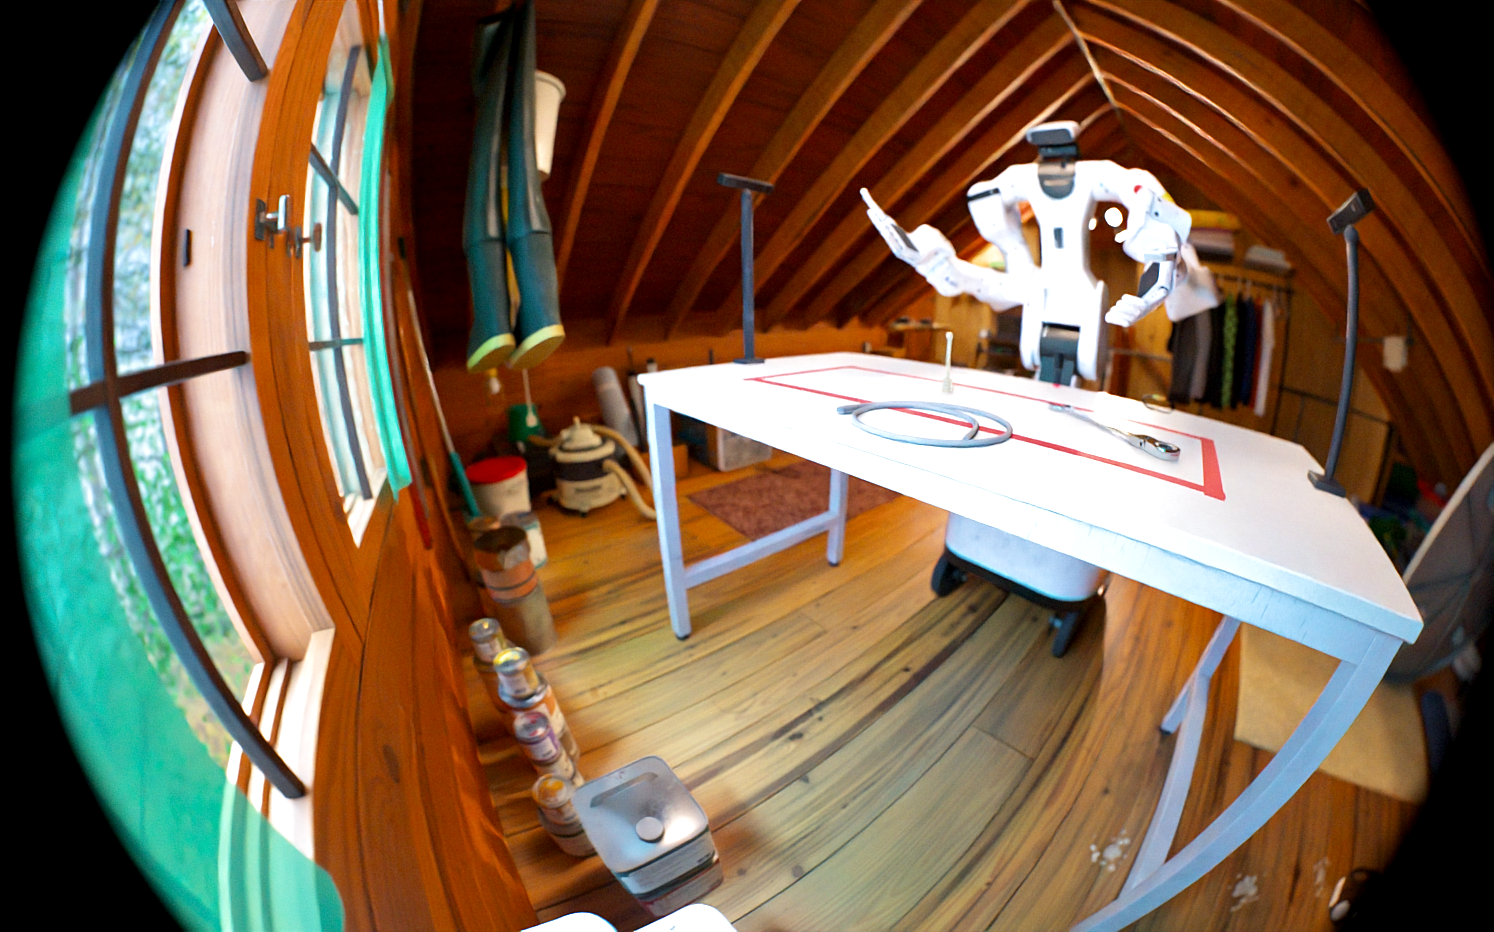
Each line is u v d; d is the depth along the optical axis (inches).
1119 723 30.38
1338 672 5.00
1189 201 98.52
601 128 53.61
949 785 29.02
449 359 91.69
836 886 21.65
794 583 59.84
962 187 109.80
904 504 82.84
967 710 36.71
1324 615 5.61
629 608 54.20
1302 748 5.12
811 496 86.96
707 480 96.26
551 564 63.32
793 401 27.47
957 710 36.92
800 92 65.40
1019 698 36.91
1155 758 24.95
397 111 33.43
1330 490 10.24
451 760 21.62
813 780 31.13
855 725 36.66
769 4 43.51
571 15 37.42
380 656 16.13
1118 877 15.92
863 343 180.43
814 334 163.01
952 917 17.69
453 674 34.73
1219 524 10.02
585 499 78.06
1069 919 14.42
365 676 13.25
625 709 38.43
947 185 101.32
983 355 232.21
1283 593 7.09
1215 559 9.05
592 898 19.69
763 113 68.22
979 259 218.75
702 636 49.56
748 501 85.22
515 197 34.77
